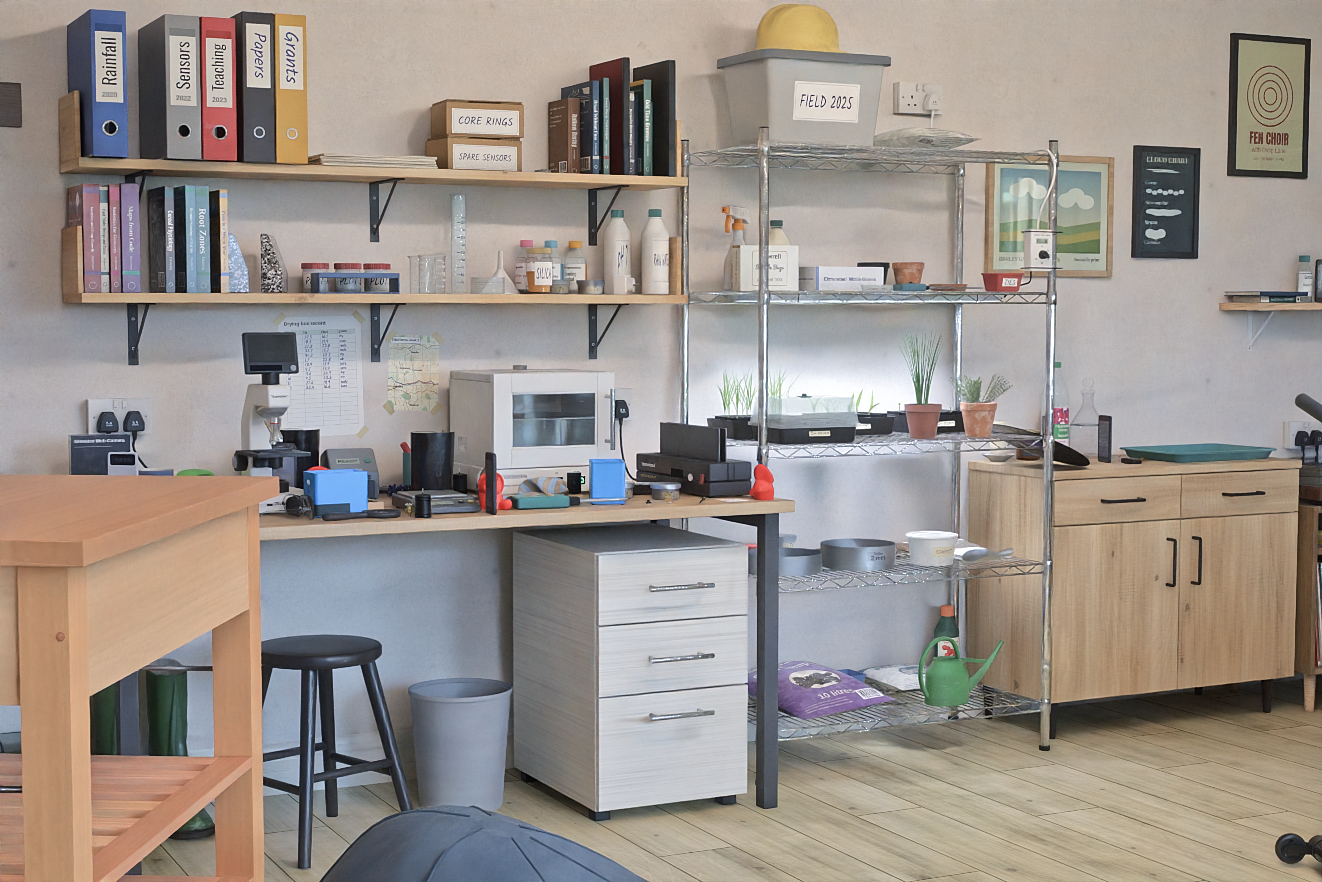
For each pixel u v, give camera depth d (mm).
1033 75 5770
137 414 4611
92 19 4283
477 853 2710
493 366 5067
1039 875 4180
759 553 4702
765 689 4704
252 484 3469
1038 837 4479
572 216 5139
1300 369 6314
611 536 4867
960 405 5304
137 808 3214
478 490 4646
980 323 5742
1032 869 4225
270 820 4621
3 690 2699
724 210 5170
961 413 5478
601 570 4534
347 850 2828
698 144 5291
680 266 5067
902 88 5530
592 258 5172
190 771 3469
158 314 4675
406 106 4917
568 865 2786
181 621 3170
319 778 4276
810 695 5092
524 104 5059
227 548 3423
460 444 4881
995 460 5687
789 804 4773
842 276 5169
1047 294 5266
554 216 5116
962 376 5726
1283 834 4248
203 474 4541
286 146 4519
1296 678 6371
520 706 4979
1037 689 5472
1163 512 5556
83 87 4373
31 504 3119
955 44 5641
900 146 5213
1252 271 6197
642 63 5201
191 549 3220
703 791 4693
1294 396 6310
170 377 4697
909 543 5269
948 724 5686
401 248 4935
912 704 5286
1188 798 4834
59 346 4577
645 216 5234
